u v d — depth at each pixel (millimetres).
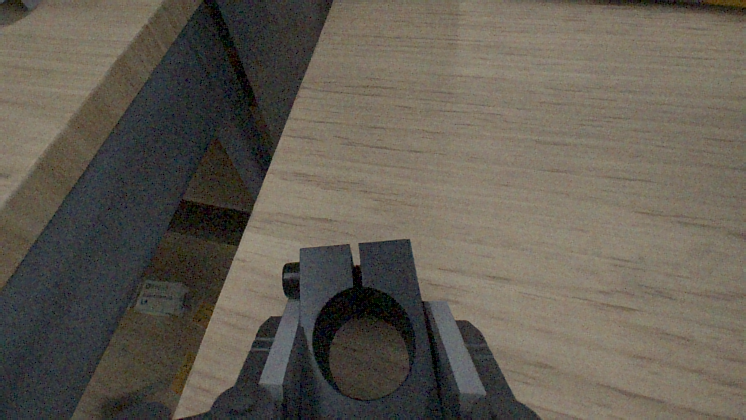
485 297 123
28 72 212
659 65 165
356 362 118
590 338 112
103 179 237
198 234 1138
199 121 331
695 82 157
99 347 250
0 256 159
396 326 118
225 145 424
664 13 183
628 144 146
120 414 71
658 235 125
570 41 182
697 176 134
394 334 121
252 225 153
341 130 174
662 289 116
